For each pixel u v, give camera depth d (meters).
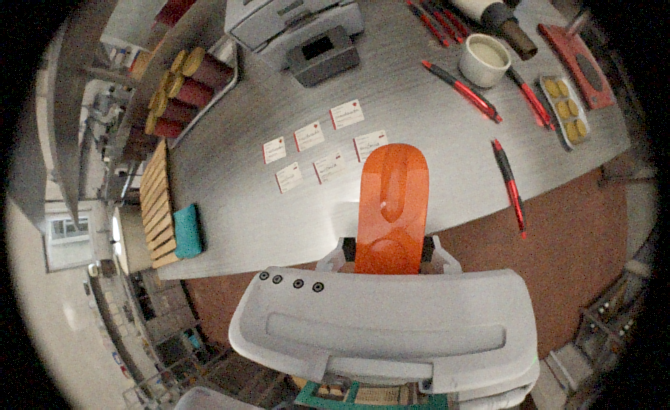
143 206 0.519
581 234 0.528
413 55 0.199
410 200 0.132
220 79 0.298
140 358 1.161
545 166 0.144
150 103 0.320
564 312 0.549
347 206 0.250
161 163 0.423
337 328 0.092
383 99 0.223
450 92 0.189
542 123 0.137
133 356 1.079
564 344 0.474
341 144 0.248
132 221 0.577
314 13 0.169
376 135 0.230
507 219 0.807
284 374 1.225
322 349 0.080
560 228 0.630
